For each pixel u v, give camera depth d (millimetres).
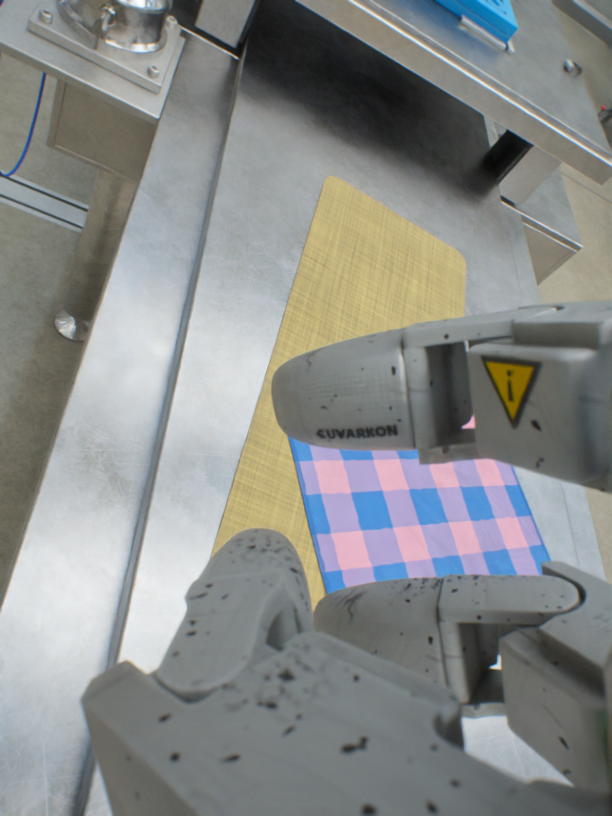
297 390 123
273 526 443
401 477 525
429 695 62
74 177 1686
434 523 517
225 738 57
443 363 120
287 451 482
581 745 100
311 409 122
